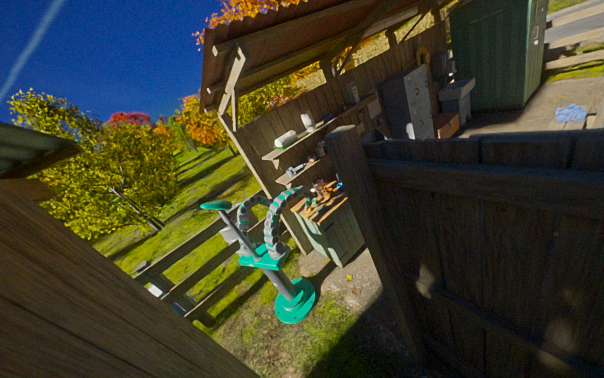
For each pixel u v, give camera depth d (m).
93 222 4.947
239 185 7.203
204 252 4.248
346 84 2.857
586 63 4.865
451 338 1.200
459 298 0.905
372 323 1.957
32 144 0.708
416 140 0.629
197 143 16.305
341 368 1.765
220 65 1.361
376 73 3.151
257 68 1.741
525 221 0.531
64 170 5.380
